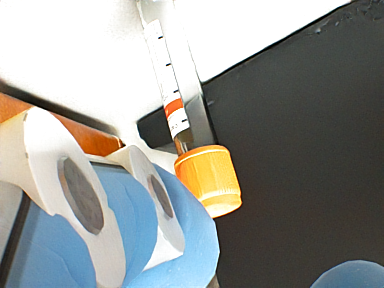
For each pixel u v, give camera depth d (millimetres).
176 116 220
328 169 284
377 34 280
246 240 300
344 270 122
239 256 301
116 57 282
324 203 282
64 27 250
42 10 237
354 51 284
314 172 287
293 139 295
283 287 287
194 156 212
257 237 297
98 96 310
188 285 108
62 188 60
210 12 269
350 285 119
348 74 284
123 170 88
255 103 307
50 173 59
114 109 327
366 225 271
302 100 295
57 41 258
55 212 56
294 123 295
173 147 335
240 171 307
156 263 94
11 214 50
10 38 247
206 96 322
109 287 60
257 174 302
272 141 300
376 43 279
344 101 284
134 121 346
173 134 221
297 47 300
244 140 308
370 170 273
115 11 250
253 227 299
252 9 275
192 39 285
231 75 316
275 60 305
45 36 252
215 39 290
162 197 97
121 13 252
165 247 91
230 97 315
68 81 289
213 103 320
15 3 228
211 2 262
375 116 275
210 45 294
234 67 320
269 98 304
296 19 293
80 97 306
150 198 89
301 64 297
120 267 65
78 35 258
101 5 244
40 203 54
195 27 277
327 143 286
